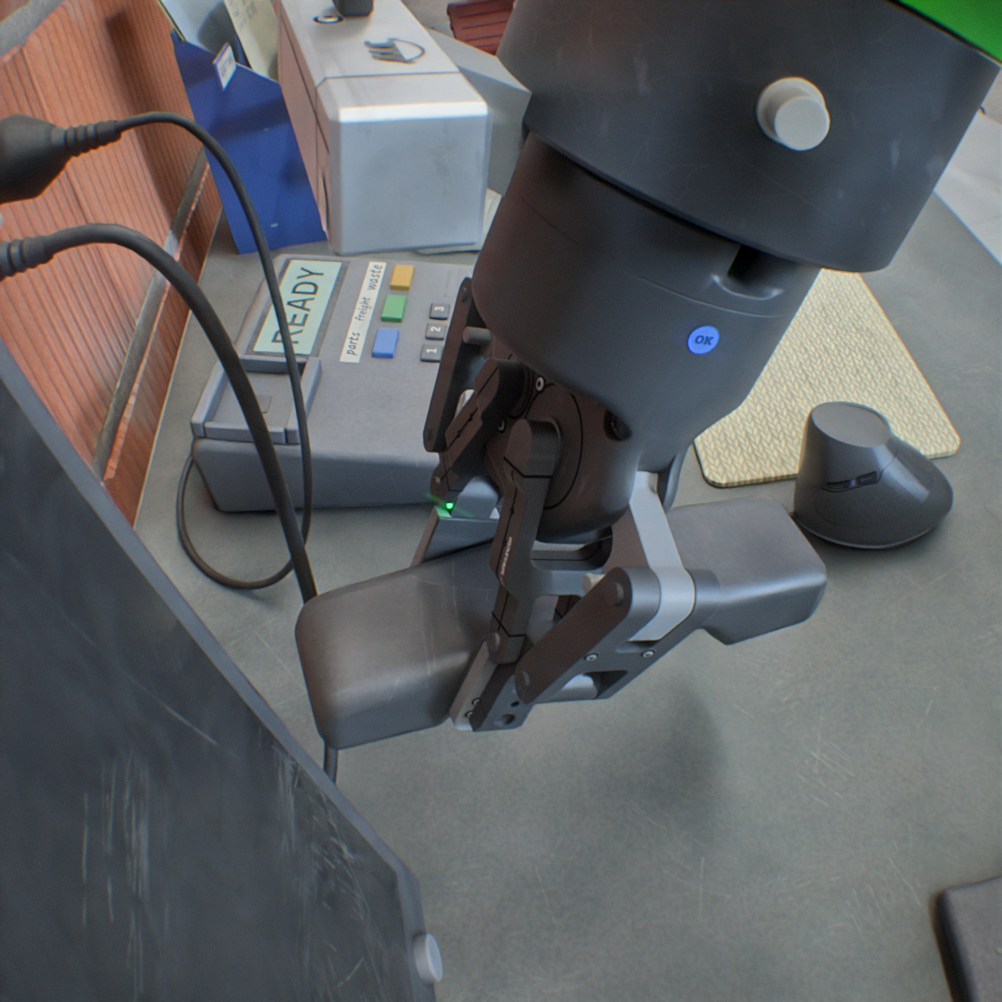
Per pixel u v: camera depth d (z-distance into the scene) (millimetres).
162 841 120
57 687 106
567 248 185
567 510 221
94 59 599
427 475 477
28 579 106
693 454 505
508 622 242
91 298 569
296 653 439
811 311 578
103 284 591
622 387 195
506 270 199
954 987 289
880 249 173
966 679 384
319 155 142
